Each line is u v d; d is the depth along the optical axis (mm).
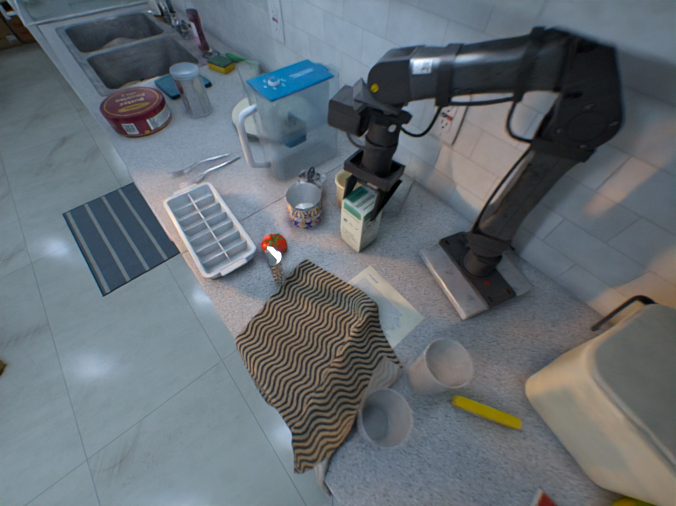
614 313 444
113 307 1556
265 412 1289
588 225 539
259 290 636
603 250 542
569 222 563
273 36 993
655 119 400
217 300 621
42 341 1450
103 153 2265
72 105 2634
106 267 1690
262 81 662
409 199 796
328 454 459
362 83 475
